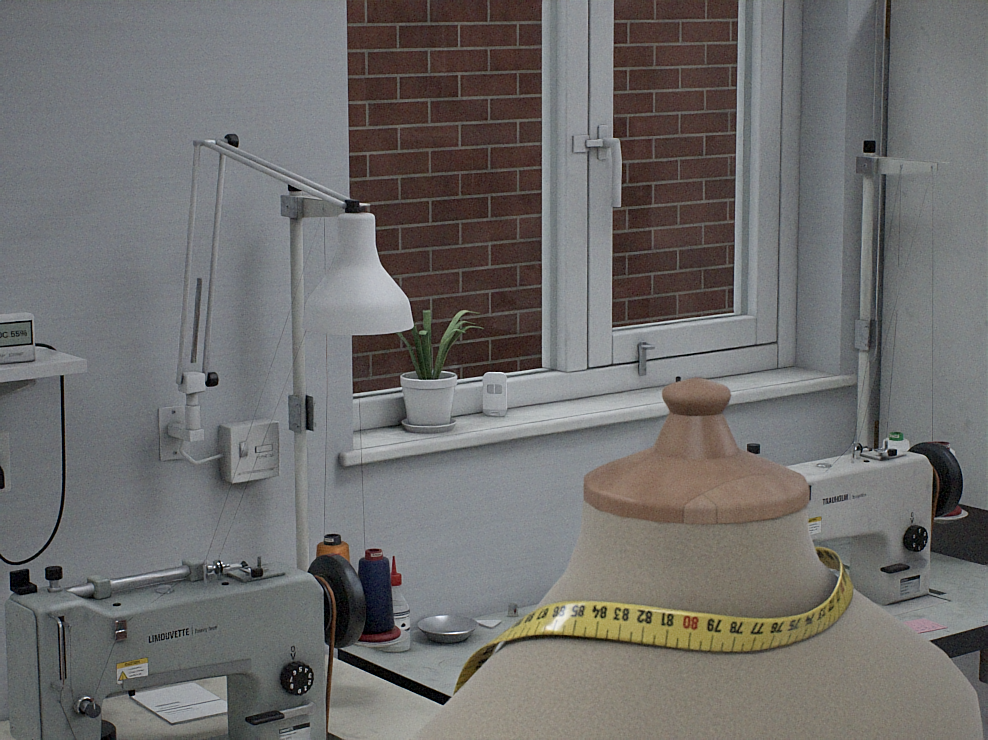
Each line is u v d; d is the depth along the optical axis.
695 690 0.922
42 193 3.006
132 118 3.075
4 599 3.056
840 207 3.996
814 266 4.066
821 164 4.023
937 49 3.885
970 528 4.341
